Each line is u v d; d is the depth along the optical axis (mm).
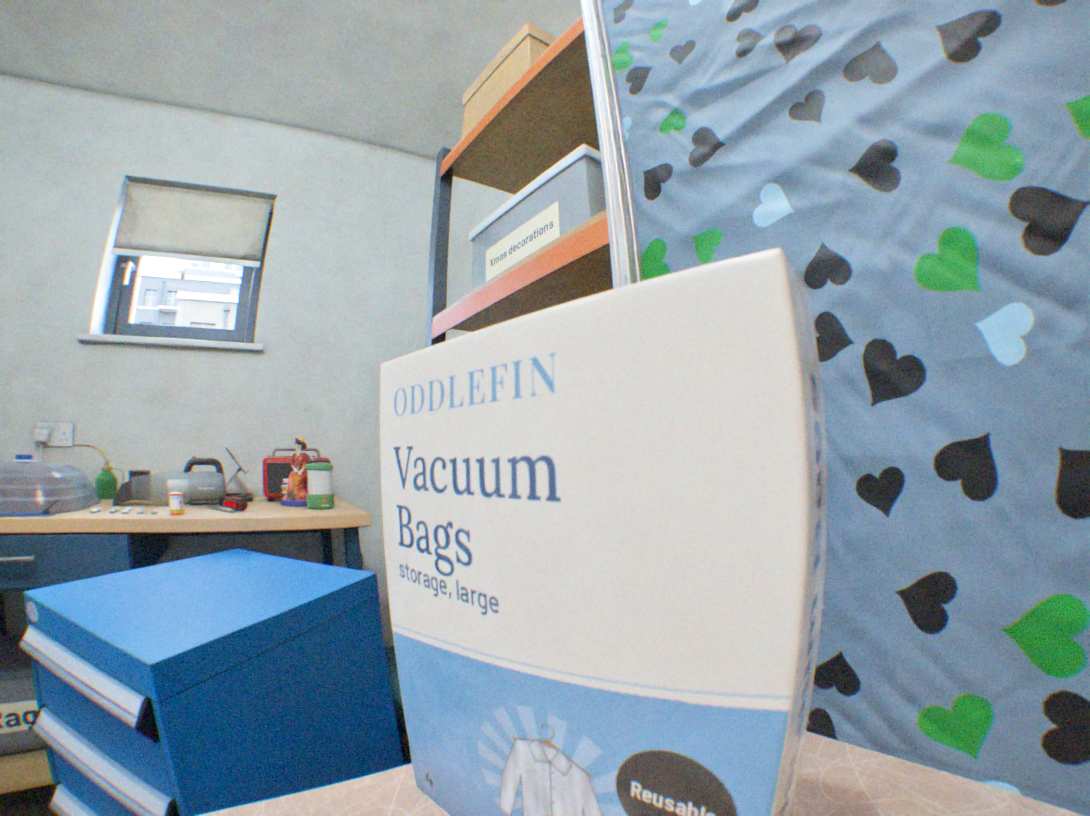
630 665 119
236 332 1623
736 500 104
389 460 216
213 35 1029
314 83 1399
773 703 89
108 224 1151
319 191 1722
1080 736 107
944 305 184
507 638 154
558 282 743
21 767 548
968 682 153
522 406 155
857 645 211
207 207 1421
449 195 992
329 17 1094
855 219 225
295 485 1261
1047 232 135
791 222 263
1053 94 122
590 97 765
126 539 757
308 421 1651
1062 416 133
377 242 1889
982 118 152
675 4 328
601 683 125
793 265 264
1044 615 130
